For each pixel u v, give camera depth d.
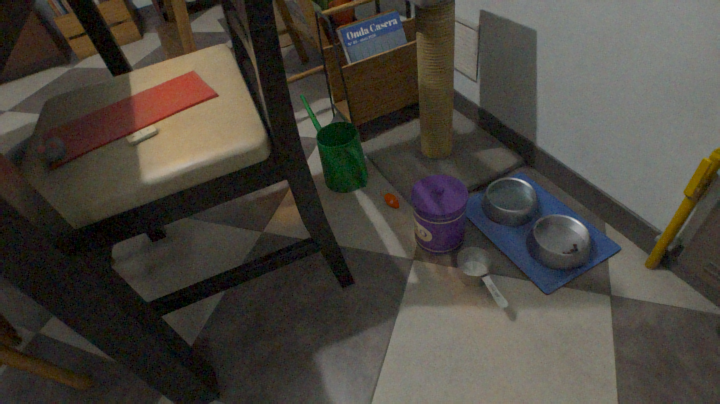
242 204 1.224
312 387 0.810
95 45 1.422
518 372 0.772
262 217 1.172
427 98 1.057
